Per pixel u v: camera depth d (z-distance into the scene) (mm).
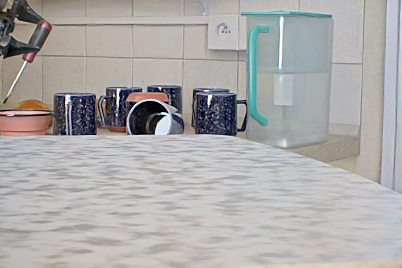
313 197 727
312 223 621
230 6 2055
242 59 2048
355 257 523
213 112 1734
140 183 786
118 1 2234
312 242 561
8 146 1046
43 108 1975
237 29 2003
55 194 723
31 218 623
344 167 1876
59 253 522
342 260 515
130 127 1547
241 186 778
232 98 1746
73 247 537
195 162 930
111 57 2263
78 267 490
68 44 2337
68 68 2343
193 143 1106
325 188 773
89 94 1724
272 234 583
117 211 654
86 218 627
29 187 755
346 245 554
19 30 2432
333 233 589
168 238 567
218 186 776
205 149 1045
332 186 785
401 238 576
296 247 547
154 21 2161
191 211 659
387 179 1856
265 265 502
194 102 1871
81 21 2289
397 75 1835
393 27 1823
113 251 529
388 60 1835
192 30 2118
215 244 552
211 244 551
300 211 665
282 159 965
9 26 2062
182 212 654
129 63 2230
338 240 568
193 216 640
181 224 611
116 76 2256
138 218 630
